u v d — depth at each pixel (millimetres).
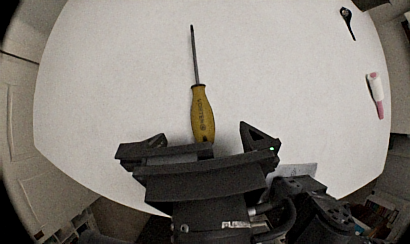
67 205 416
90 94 216
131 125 222
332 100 252
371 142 269
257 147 120
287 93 243
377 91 231
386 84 293
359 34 279
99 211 927
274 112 240
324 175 247
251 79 239
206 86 233
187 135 229
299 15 253
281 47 245
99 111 217
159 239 639
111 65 221
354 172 258
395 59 401
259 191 87
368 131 266
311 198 136
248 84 238
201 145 97
